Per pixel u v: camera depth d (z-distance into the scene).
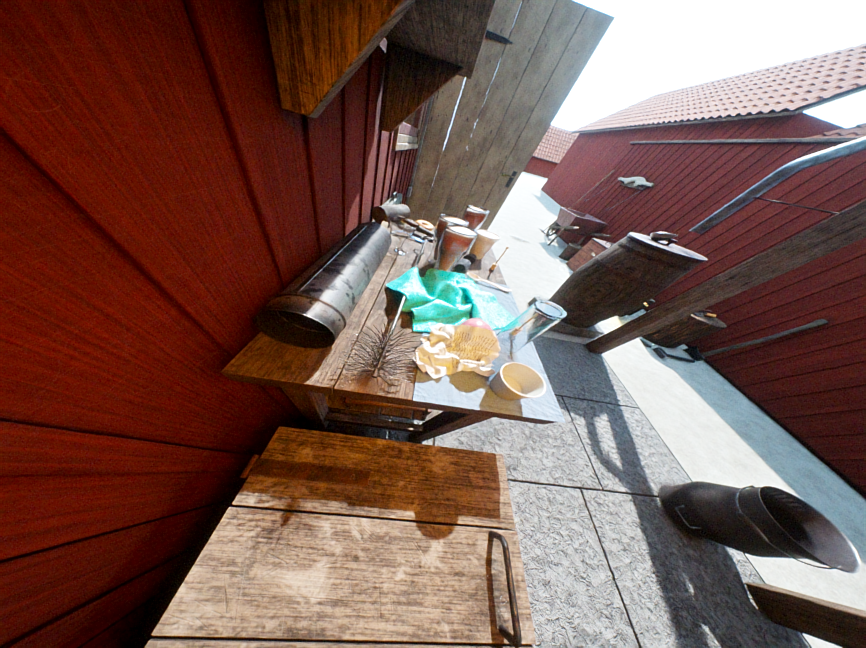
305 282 0.346
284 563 0.299
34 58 0.128
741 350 1.885
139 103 0.175
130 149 0.178
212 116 0.229
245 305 0.372
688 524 0.927
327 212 0.562
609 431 1.255
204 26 0.193
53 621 0.230
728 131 4.267
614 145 7.107
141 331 0.228
